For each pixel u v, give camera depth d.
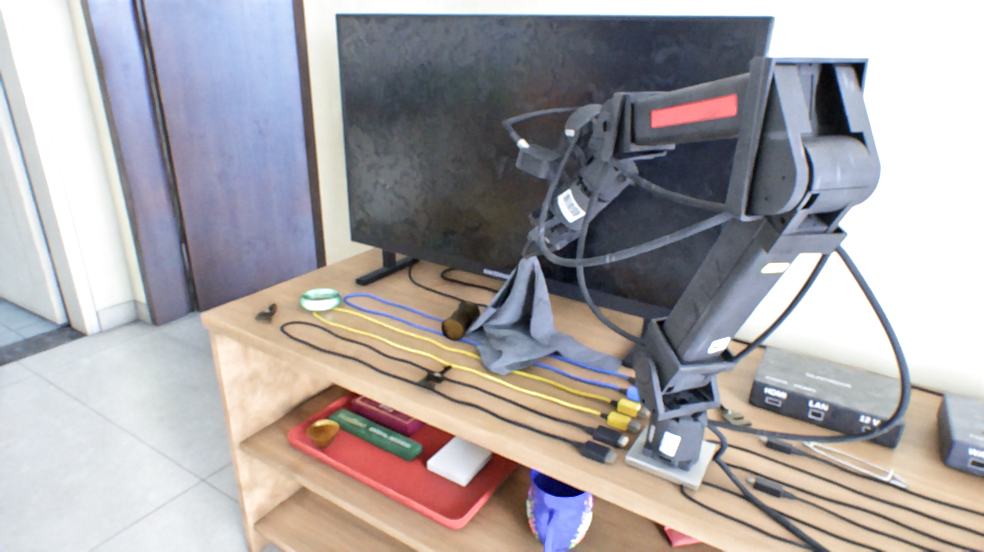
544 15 0.834
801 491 0.628
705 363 0.603
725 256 0.515
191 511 1.295
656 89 0.783
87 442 1.500
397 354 0.875
